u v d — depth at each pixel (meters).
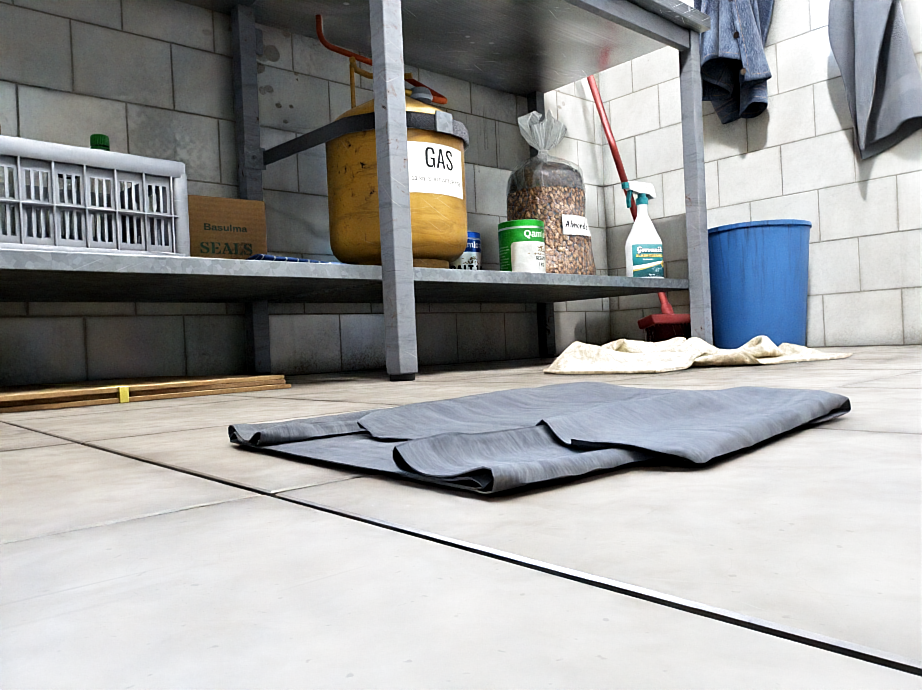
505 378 1.161
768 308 1.879
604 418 0.384
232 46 1.645
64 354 1.429
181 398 1.028
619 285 1.696
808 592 0.164
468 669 0.133
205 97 1.635
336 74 1.868
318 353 1.809
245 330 1.682
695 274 1.880
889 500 0.246
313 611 0.166
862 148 1.872
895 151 1.902
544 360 2.044
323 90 1.840
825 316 2.049
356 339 1.885
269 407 0.784
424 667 0.135
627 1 1.691
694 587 0.171
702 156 1.885
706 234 1.887
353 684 0.129
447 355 2.090
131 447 0.488
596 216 2.573
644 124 2.471
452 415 0.480
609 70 2.570
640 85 2.477
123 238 1.334
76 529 0.261
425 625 0.155
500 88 2.241
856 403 0.552
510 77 2.152
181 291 1.285
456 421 0.469
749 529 0.218
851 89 1.910
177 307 1.579
